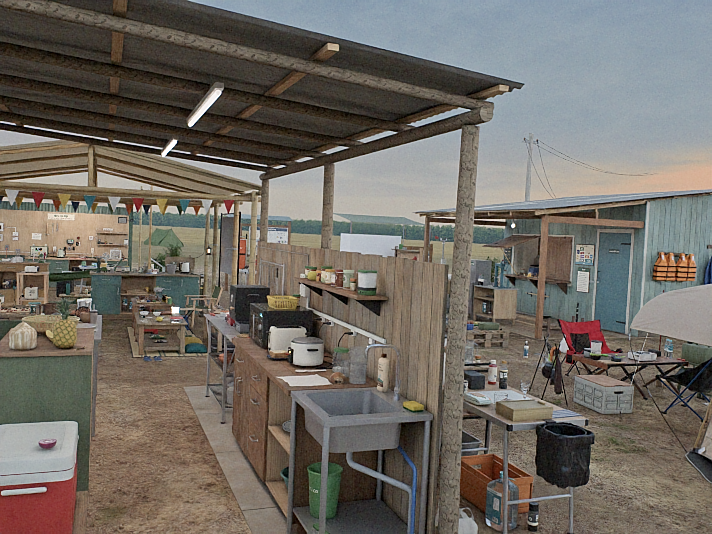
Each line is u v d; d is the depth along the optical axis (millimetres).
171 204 12366
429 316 3593
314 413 3447
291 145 6108
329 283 4820
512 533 4154
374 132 4731
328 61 3235
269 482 4564
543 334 13145
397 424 3527
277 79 3711
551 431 3977
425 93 3276
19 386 3577
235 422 5556
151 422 6125
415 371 3738
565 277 15430
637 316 6659
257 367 4826
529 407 4033
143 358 9010
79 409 3692
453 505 3439
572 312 15238
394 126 4223
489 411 4158
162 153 6736
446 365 3437
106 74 3614
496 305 14134
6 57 3995
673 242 13543
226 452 5388
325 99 4062
